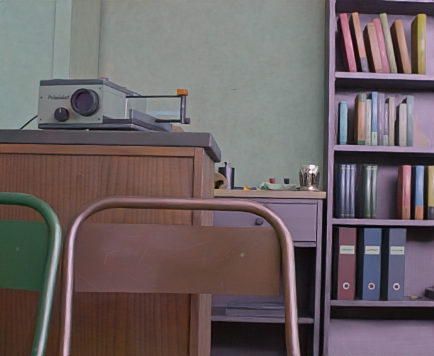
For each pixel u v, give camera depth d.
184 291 1.617
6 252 1.588
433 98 3.856
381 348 3.773
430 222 3.571
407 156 3.832
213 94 3.927
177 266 1.617
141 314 1.782
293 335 1.521
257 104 3.917
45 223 1.571
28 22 3.356
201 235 1.622
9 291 1.795
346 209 3.620
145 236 1.611
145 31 3.954
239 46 3.932
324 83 3.882
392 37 3.743
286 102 3.912
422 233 3.830
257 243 1.620
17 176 1.806
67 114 1.889
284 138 3.904
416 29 3.670
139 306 1.783
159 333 1.778
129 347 1.779
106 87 1.907
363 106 3.619
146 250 1.611
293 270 1.577
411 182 3.704
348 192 3.624
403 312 3.817
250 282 1.617
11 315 1.793
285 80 3.917
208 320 2.126
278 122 3.909
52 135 1.803
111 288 1.594
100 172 1.799
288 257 1.585
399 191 3.687
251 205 1.623
